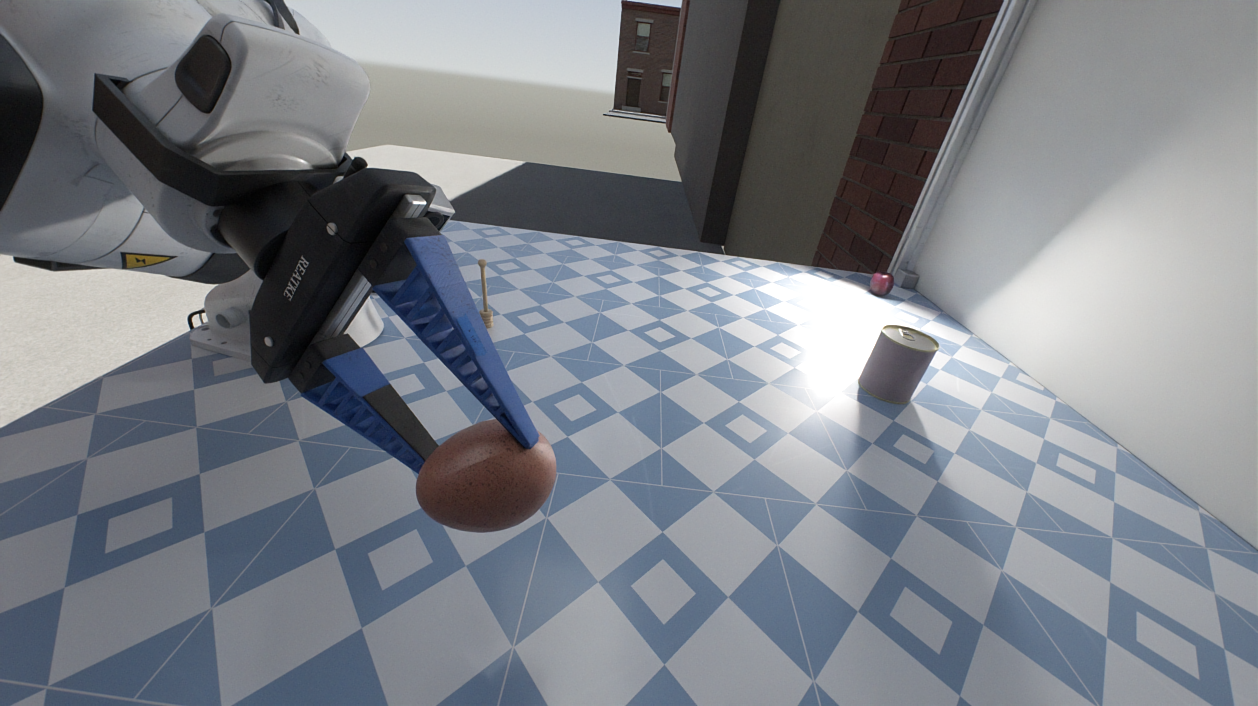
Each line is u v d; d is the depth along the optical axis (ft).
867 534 1.349
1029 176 2.566
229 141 0.638
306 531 1.147
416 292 0.705
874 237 4.551
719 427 1.719
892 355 1.930
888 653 1.047
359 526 1.178
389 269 0.676
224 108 0.597
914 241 3.439
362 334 1.909
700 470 1.507
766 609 1.110
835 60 6.183
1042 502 1.556
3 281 6.559
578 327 2.300
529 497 0.711
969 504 1.508
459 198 13.982
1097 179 2.167
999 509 1.503
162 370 1.629
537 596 1.073
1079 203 2.246
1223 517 1.561
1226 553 1.438
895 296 3.304
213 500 1.192
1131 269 1.968
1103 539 1.435
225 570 1.036
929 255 3.378
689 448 1.596
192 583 1.002
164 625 0.922
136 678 0.838
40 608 0.918
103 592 0.961
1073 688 1.020
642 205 16.118
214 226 0.736
